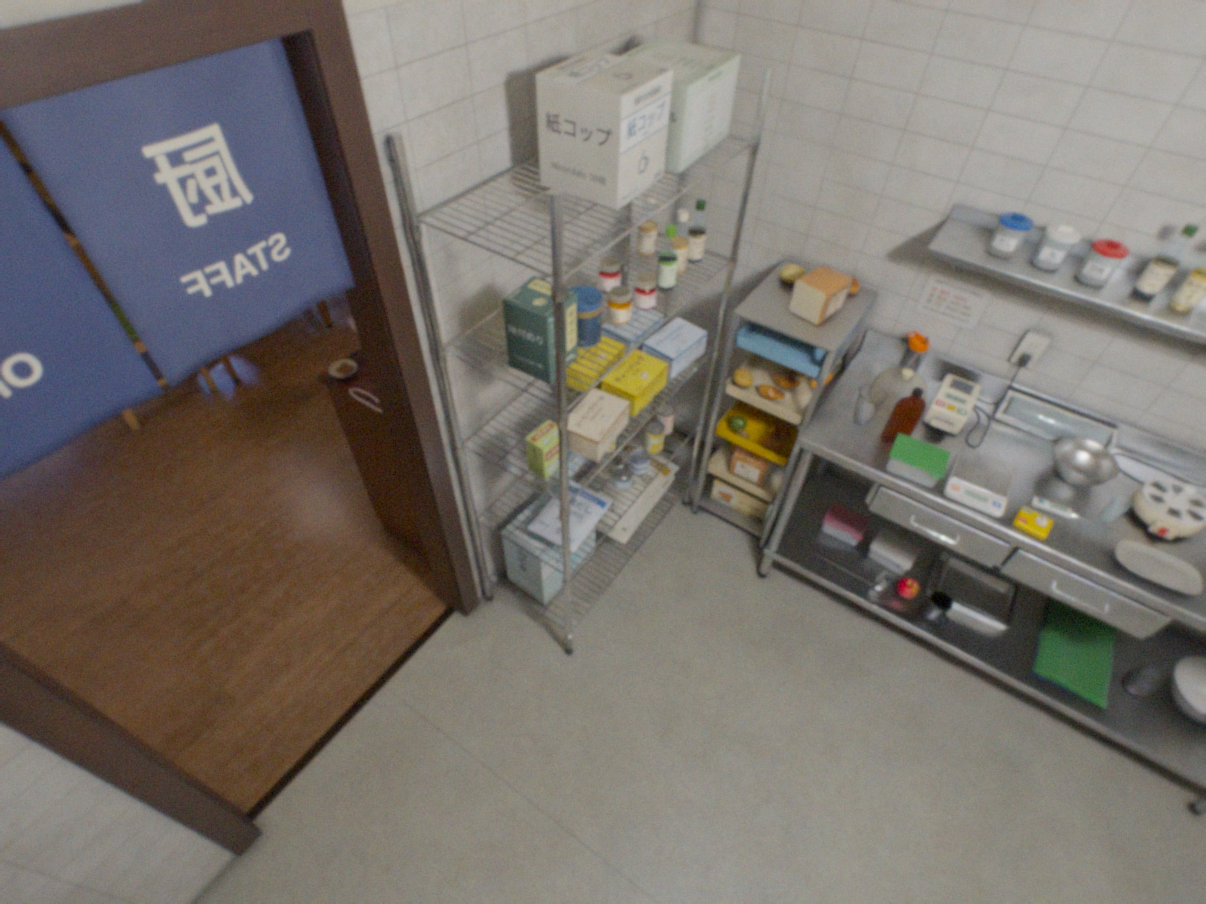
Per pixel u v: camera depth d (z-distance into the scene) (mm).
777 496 2589
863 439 2122
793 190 2241
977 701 2423
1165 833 2142
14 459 1068
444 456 1963
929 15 1743
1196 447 2015
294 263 1345
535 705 2354
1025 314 2061
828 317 2159
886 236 2158
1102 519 1929
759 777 2215
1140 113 1625
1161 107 1597
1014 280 1800
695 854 2053
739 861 2045
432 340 1672
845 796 2184
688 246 1932
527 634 2541
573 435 1914
